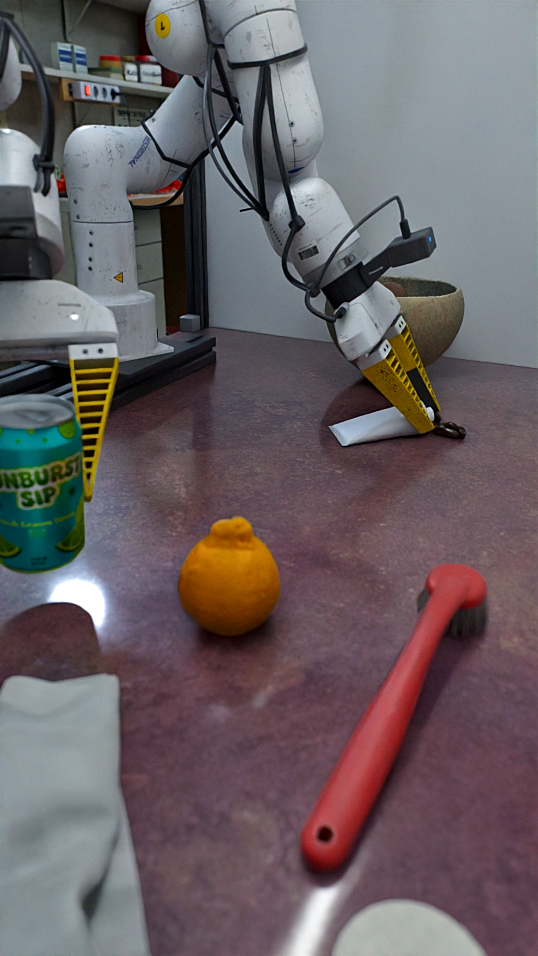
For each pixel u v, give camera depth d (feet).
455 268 3.594
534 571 1.848
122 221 2.933
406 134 3.461
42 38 9.254
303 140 2.311
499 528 2.057
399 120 3.452
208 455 2.519
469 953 0.908
